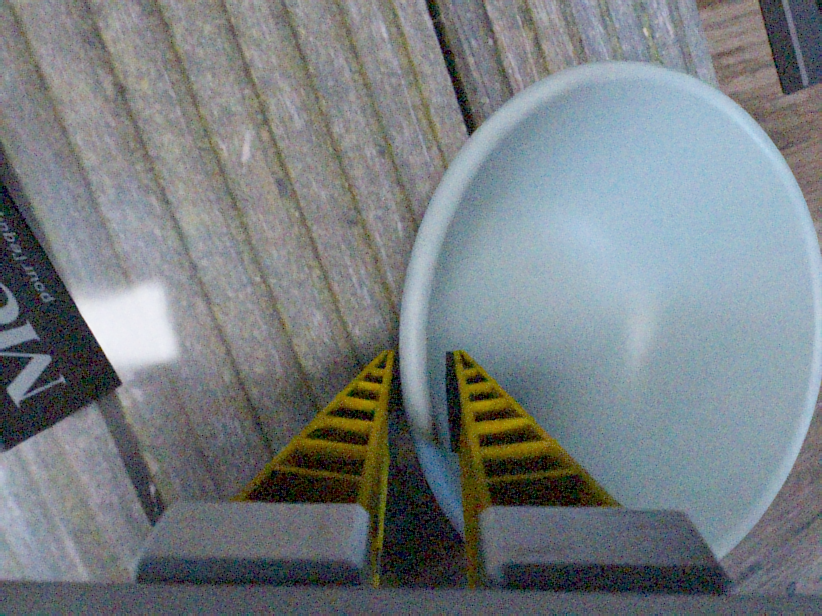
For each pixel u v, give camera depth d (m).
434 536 0.193
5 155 0.148
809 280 0.170
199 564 0.058
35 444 0.150
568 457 0.086
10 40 0.148
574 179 0.180
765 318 0.180
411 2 0.190
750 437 0.176
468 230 0.172
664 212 0.187
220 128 0.167
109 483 0.156
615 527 0.062
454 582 0.196
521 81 0.206
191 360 0.164
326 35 0.179
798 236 0.168
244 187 0.170
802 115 0.263
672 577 0.056
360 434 0.099
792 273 0.172
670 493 0.176
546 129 0.145
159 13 0.161
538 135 0.145
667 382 0.200
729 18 0.246
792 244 0.170
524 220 0.189
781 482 0.165
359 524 0.064
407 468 0.188
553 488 0.081
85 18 0.155
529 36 0.207
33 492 0.149
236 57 0.169
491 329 0.190
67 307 0.149
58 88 0.152
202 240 0.165
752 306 0.183
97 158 0.155
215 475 0.166
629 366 0.206
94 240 0.155
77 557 0.153
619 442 0.196
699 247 0.188
